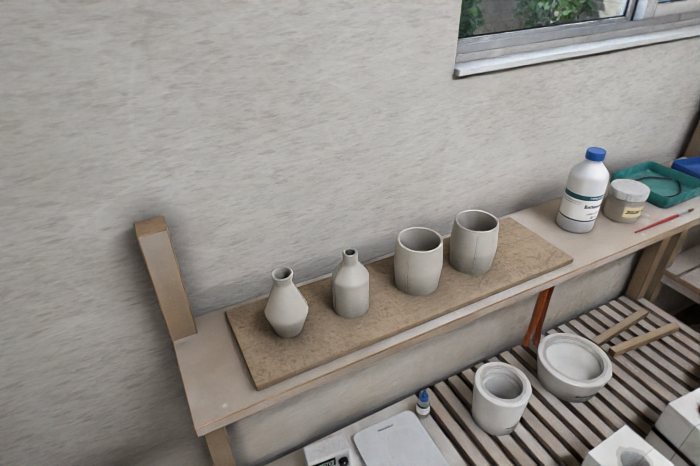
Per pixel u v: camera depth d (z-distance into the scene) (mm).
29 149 549
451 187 917
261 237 766
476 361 1328
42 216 593
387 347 698
